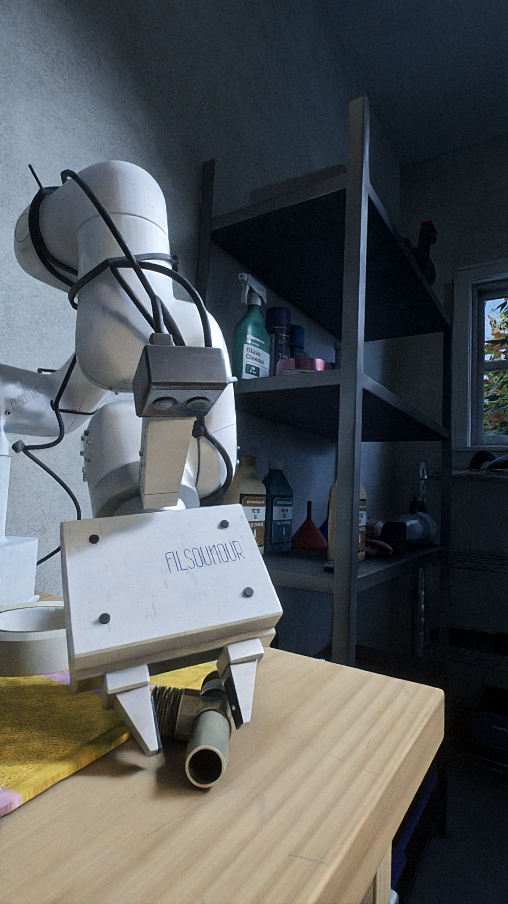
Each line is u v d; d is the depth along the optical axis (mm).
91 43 861
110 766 249
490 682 2107
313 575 877
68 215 422
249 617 287
